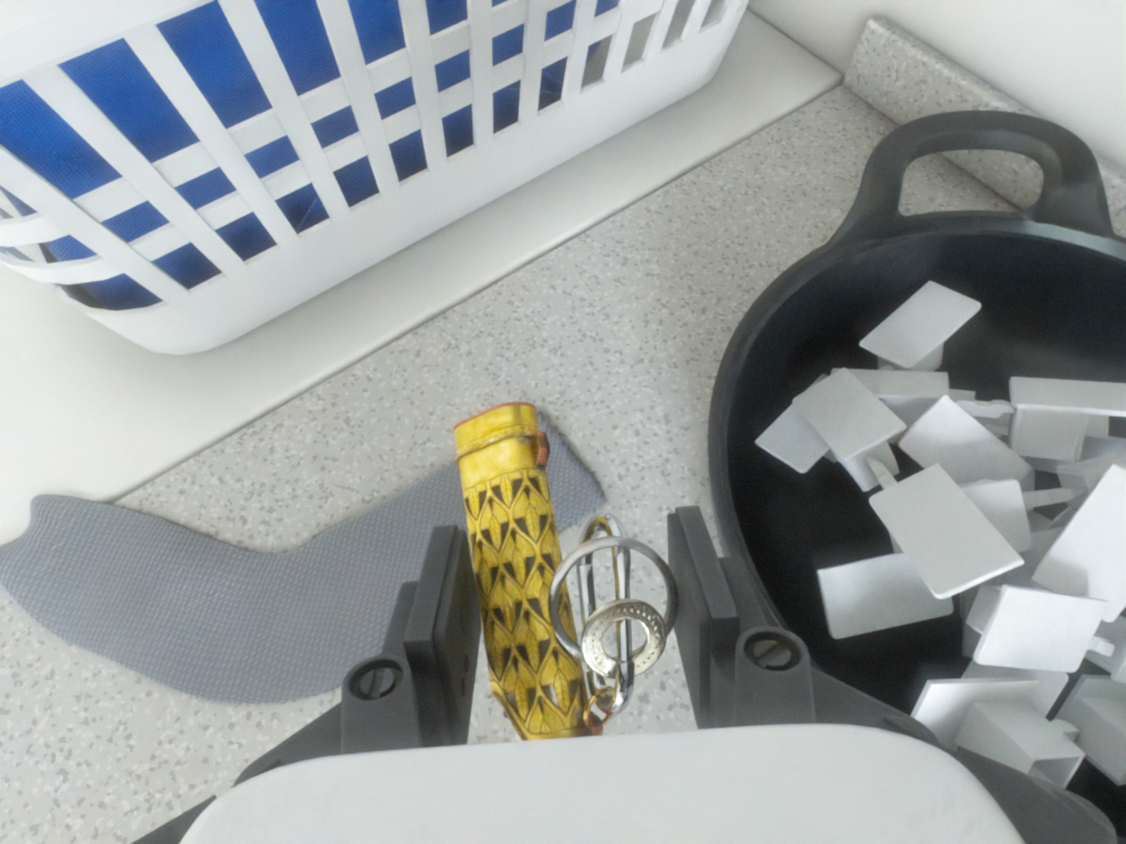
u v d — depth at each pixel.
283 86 0.262
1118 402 0.254
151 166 0.256
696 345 0.366
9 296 0.397
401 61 0.288
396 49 0.368
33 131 0.317
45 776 0.281
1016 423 0.269
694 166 0.430
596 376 0.360
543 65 0.342
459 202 0.392
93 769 0.282
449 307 0.386
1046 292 0.316
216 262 0.316
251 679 0.293
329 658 0.296
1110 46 0.334
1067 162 0.283
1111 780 0.245
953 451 0.273
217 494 0.336
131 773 0.281
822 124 0.440
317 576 0.311
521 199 0.419
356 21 0.360
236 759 0.282
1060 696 0.273
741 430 0.306
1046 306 0.320
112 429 0.355
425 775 0.086
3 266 0.408
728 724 0.125
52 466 0.346
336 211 0.337
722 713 0.125
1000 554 0.208
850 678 0.271
